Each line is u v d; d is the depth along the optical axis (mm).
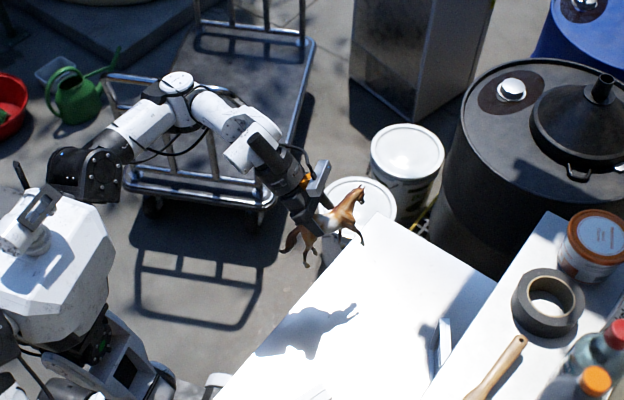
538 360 1111
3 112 3305
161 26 3617
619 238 1153
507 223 1891
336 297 1723
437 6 2735
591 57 2086
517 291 1137
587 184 1781
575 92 1823
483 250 2044
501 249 1979
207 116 1456
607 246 1142
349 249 1814
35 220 1158
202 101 1473
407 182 2668
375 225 1863
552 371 1099
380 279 1756
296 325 1673
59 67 3521
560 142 1810
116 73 2135
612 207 1770
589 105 1777
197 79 3085
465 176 1943
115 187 1382
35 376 1225
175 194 2683
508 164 1823
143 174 2727
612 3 2269
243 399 1556
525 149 1857
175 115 1520
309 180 1396
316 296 1724
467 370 1099
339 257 1798
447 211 2138
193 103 1489
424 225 2755
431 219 2380
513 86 1977
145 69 3559
